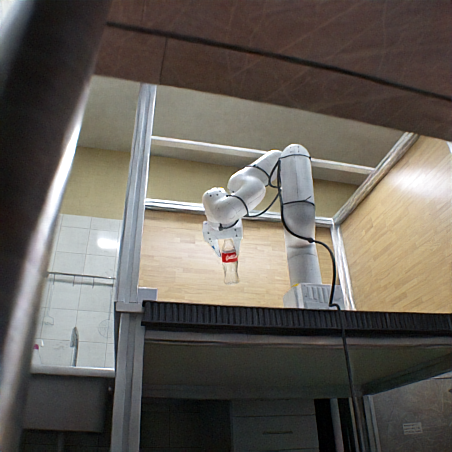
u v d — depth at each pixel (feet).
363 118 0.997
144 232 6.417
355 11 0.731
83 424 5.389
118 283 2.657
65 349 7.672
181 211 6.739
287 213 3.232
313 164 5.968
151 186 10.171
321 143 10.463
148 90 3.700
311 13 0.735
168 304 2.560
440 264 4.700
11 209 0.311
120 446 2.185
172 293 6.001
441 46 0.795
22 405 0.283
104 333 7.895
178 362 3.927
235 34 0.773
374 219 6.194
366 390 5.567
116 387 2.348
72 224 9.083
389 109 0.970
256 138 10.250
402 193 5.562
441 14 0.730
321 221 7.210
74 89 0.420
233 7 0.723
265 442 5.451
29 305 0.307
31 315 0.309
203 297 6.083
